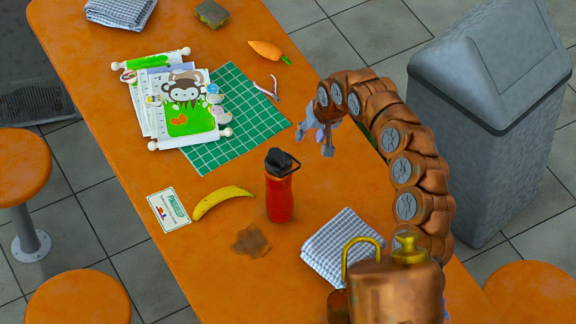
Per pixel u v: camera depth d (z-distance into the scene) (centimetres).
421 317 175.3
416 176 214.1
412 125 220.6
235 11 343.7
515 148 346.7
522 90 331.1
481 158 344.1
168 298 370.6
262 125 316.3
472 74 323.4
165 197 302.0
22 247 380.4
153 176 306.3
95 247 383.1
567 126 411.5
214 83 326.0
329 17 447.0
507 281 320.0
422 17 446.1
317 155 309.7
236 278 286.4
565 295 316.9
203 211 296.8
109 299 318.6
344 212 288.7
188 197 301.9
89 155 407.1
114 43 336.5
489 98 325.4
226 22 340.1
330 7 450.3
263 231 294.9
